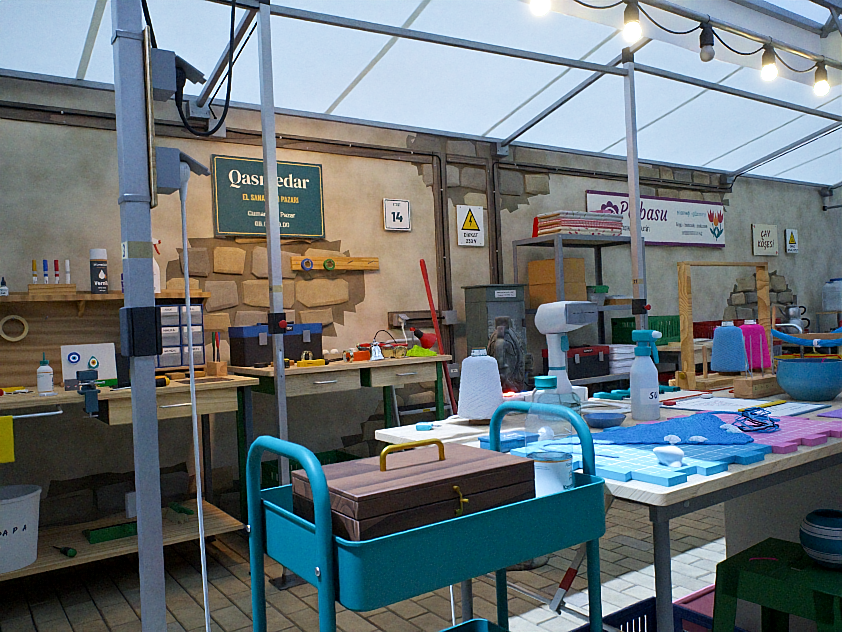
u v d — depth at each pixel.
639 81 4.034
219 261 3.454
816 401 1.682
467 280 4.345
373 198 3.979
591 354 4.311
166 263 3.312
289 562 0.844
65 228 3.069
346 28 3.048
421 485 0.790
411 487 0.782
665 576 1.092
